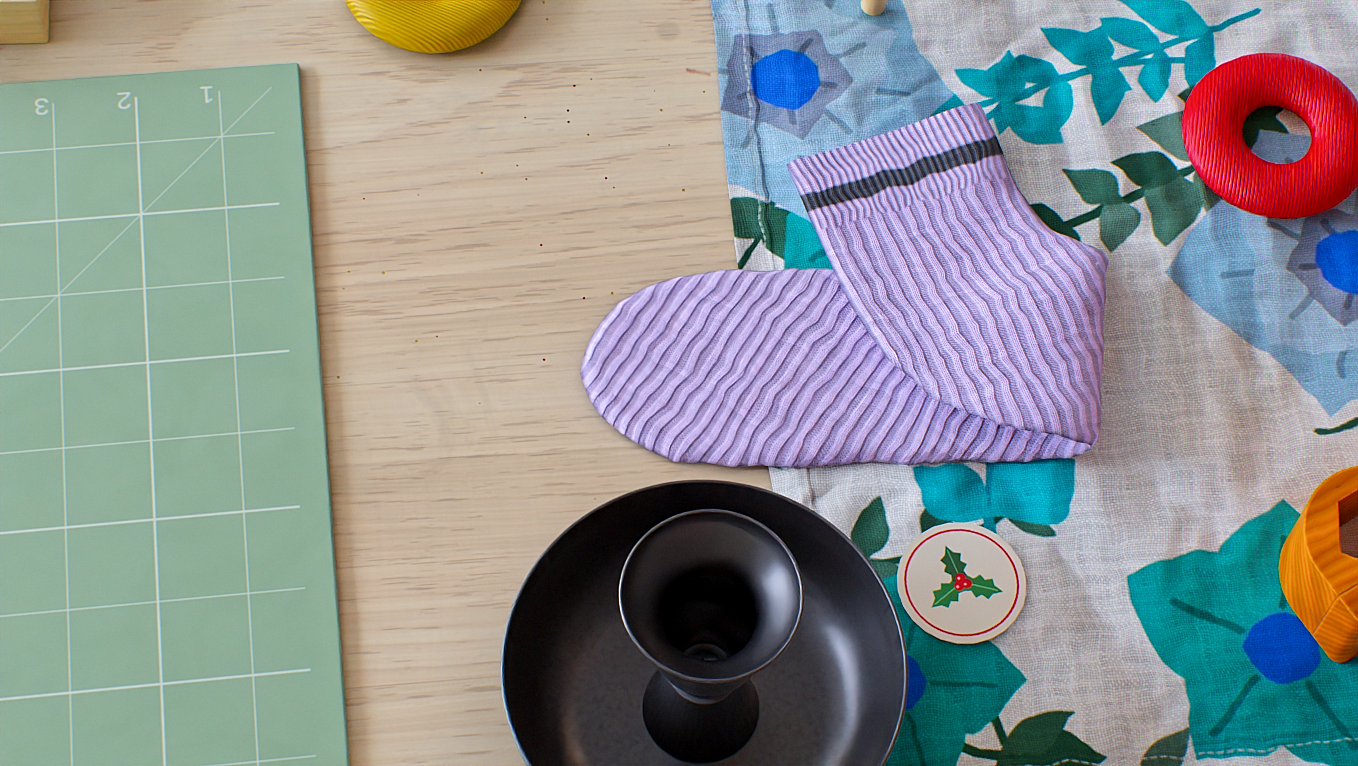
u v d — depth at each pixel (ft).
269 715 2.681
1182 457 2.849
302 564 2.749
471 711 2.702
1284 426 2.869
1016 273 2.884
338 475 2.802
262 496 2.778
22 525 2.753
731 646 2.593
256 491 2.780
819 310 2.886
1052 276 2.872
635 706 2.706
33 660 2.694
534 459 2.819
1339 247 2.962
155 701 2.682
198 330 2.852
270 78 2.983
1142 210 2.970
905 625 2.757
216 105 2.966
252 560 2.748
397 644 2.728
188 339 2.847
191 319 2.857
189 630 2.714
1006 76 3.034
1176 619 2.773
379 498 2.793
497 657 2.727
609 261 2.919
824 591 2.731
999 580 2.778
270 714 2.682
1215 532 2.815
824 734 2.698
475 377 2.855
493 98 2.997
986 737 2.711
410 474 2.806
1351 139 2.976
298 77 2.986
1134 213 2.968
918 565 2.781
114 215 2.904
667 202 2.952
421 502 2.793
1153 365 2.892
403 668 2.718
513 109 2.992
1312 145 2.986
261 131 2.955
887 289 2.881
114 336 2.845
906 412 2.841
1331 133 2.979
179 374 2.830
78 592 2.726
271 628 2.719
